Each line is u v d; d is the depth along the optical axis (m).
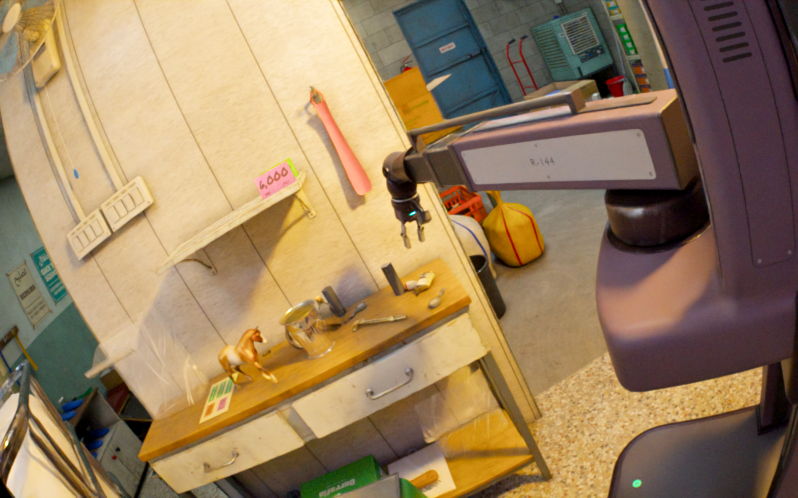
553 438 1.488
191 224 1.212
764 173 0.281
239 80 1.139
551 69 5.525
